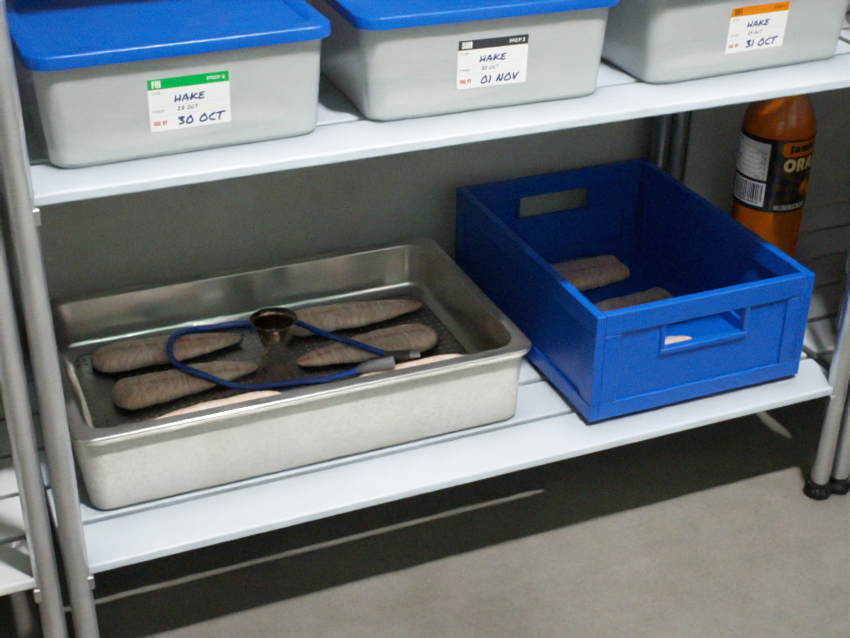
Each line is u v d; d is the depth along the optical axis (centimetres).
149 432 137.9
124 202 170.4
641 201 192.7
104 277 174.2
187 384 154.4
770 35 143.0
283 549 163.4
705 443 184.4
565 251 192.7
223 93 121.0
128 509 142.6
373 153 125.1
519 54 131.3
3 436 154.4
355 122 130.3
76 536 131.2
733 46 141.6
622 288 185.7
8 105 109.0
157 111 119.3
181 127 121.0
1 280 115.9
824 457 170.4
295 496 144.8
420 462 150.6
